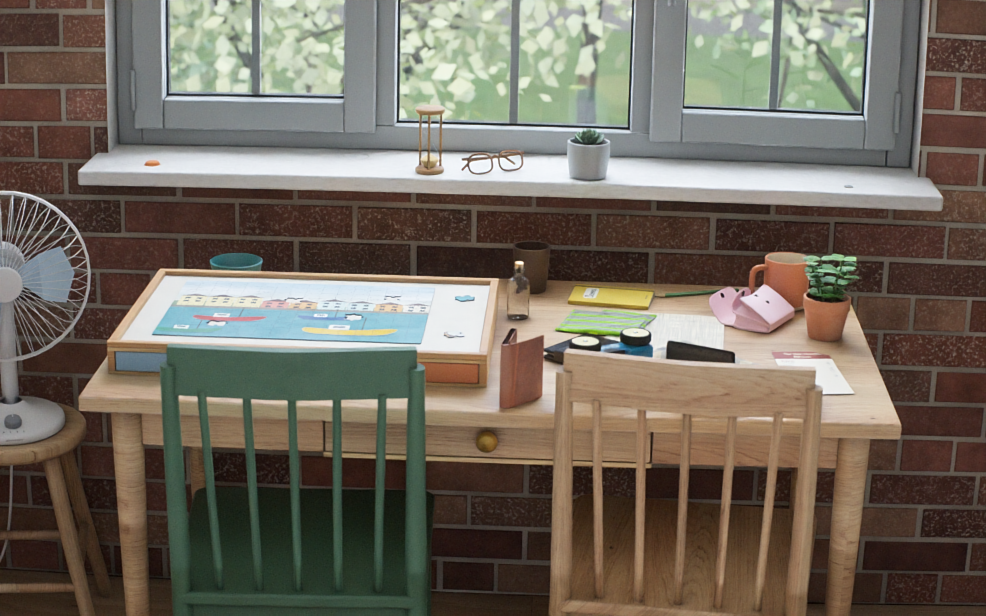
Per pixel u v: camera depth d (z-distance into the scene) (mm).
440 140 3695
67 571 4121
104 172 3680
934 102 3718
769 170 3782
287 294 3420
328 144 3875
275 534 3256
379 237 3853
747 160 3848
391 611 3060
